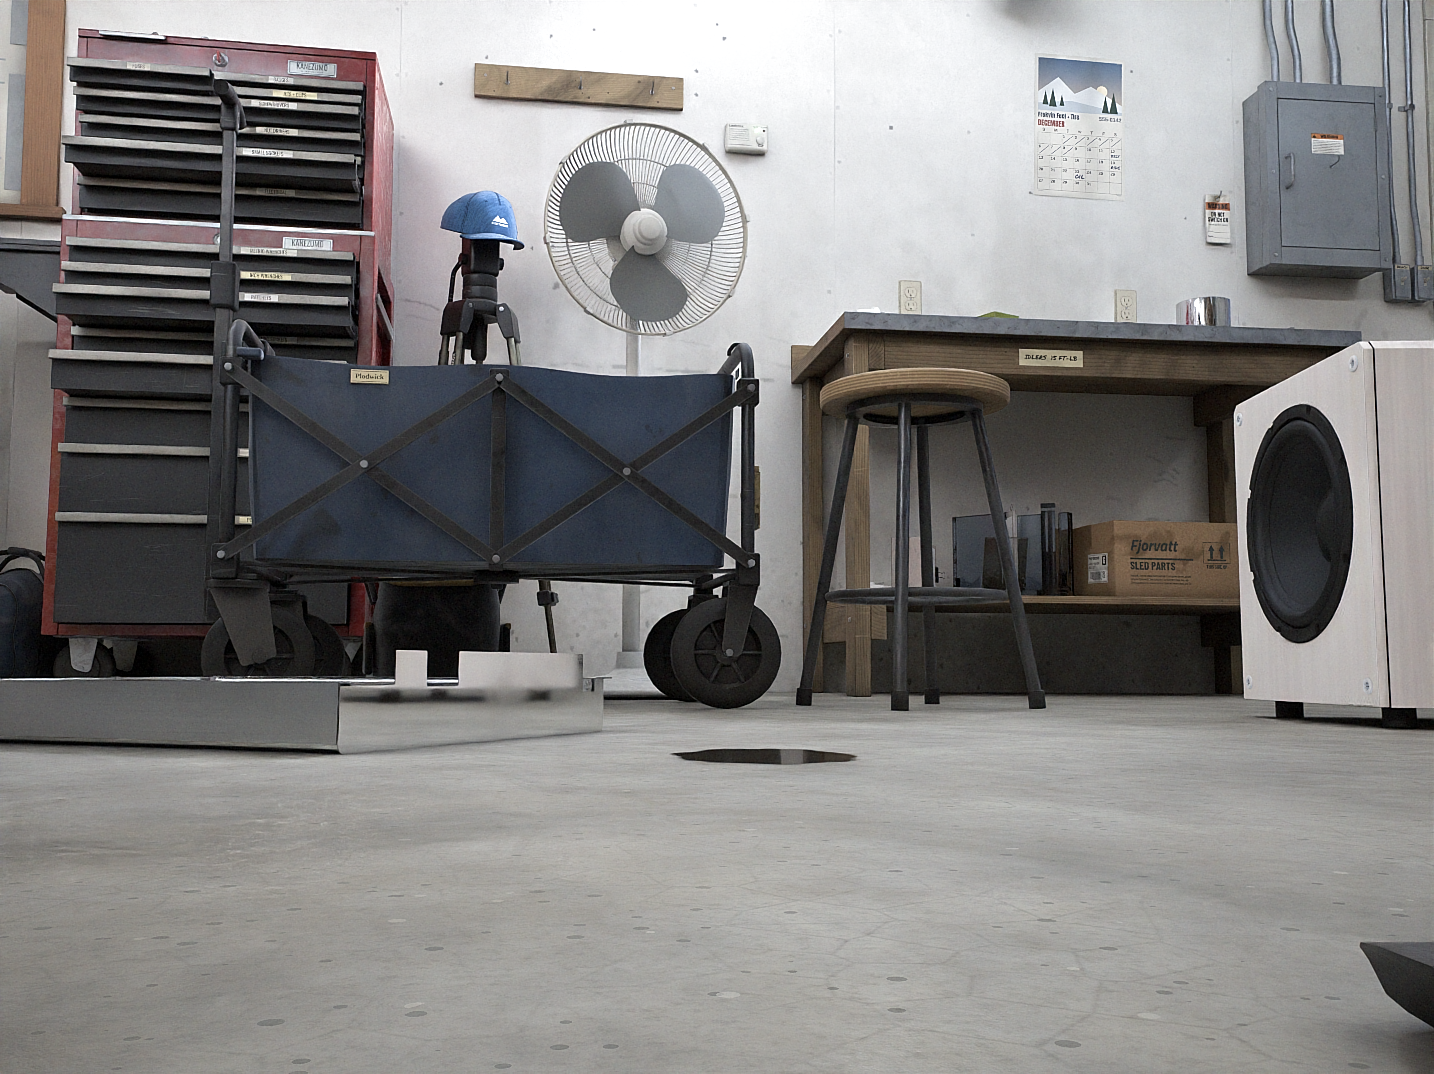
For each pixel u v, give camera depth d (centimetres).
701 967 28.7
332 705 98.2
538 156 360.6
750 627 208.7
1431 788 74.7
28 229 339.7
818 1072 21.4
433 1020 24.5
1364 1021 24.9
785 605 358.3
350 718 99.0
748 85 371.3
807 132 372.4
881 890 38.8
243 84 305.6
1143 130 387.3
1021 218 379.2
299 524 200.6
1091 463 375.0
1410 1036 24.0
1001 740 120.3
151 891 38.6
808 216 370.1
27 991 26.9
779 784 73.7
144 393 283.8
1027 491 371.4
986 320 308.4
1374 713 206.7
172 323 288.4
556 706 125.7
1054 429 374.4
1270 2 394.4
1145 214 384.8
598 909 35.5
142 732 106.2
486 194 320.3
